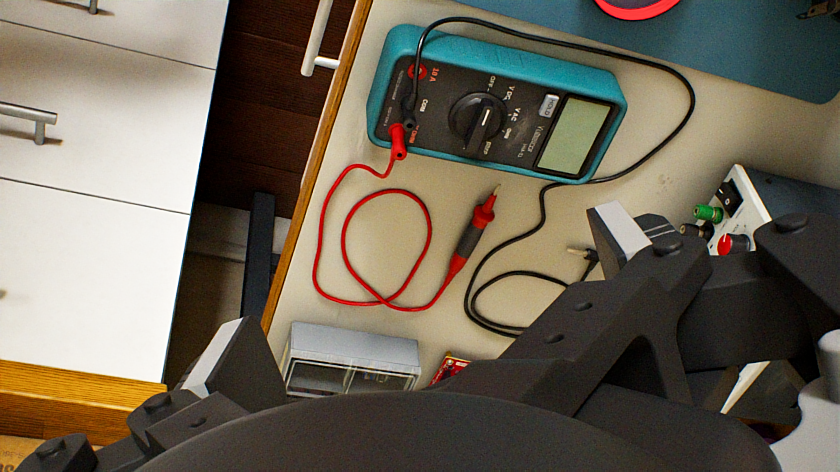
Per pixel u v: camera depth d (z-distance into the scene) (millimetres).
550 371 101
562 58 668
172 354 1416
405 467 57
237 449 63
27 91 901
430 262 802
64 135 870
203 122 957
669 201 772
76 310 722
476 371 106
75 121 891
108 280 756
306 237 771
